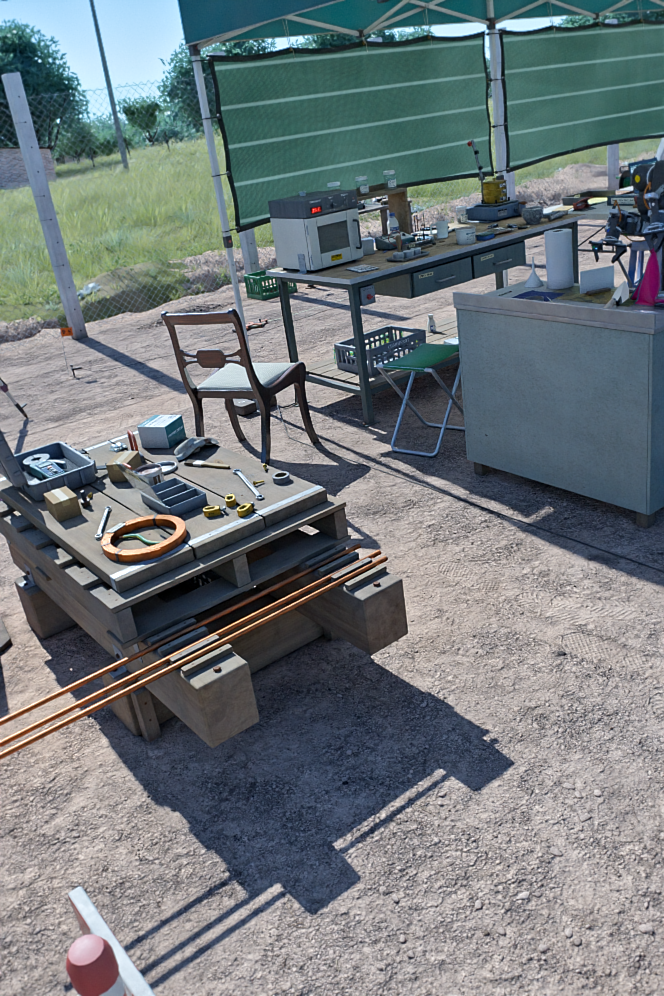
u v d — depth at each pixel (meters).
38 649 3.041
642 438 3.109
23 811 2.301
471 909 1.847
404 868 1.973
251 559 2.805
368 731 2.423
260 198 4.828
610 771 2.162
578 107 6.204
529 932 1.778
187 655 2.180
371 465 4.174
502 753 2.273
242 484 2.735
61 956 1.867
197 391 4.213
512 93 5.802
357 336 4.485
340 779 2.264
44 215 7.237
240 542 2.456
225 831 2.148
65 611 2.854
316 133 4.915
